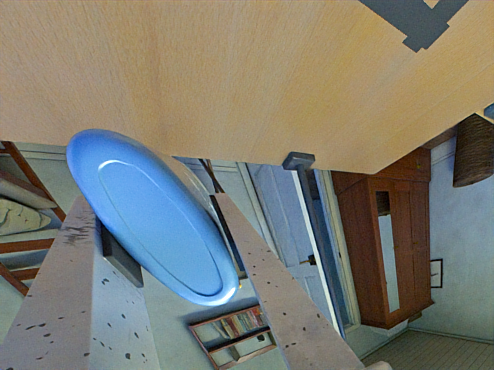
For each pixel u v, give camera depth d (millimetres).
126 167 54
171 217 63
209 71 229
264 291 57
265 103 288
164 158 64
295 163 449
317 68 252
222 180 1714
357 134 411
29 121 242
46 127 254
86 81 212
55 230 1248
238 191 1803
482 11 226
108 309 50
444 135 2247
